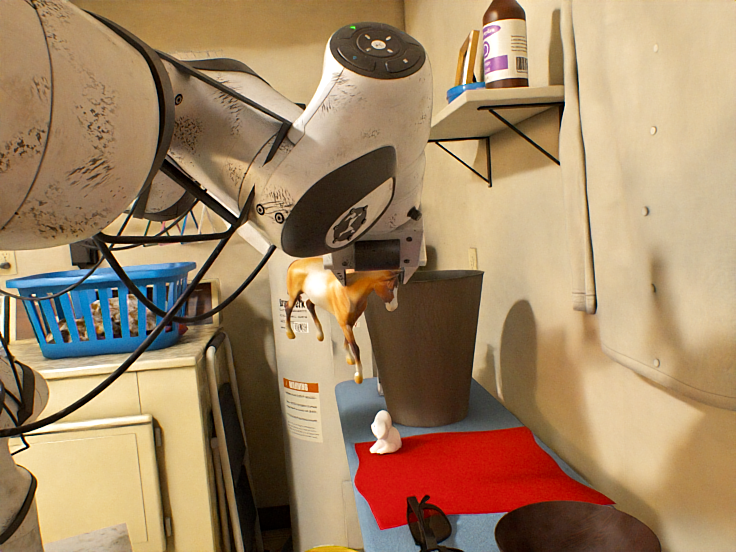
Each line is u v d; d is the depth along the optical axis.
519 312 1.397
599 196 0.857
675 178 0.691
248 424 2.560
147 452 1.737
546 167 1.179
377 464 1.065
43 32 0.213
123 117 0.243
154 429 1.769
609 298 0.857
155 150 0.277
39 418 1.733
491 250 1.569
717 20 0.592
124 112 0.243
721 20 0.587
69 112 0.220
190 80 0.431
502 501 0.898
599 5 0.811
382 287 0.709
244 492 2.152
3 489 0.919
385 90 0.420
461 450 1.101
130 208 0.984
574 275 0.960
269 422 2.569
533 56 1.197
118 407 1.753
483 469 1.014
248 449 2.571
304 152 0.423
